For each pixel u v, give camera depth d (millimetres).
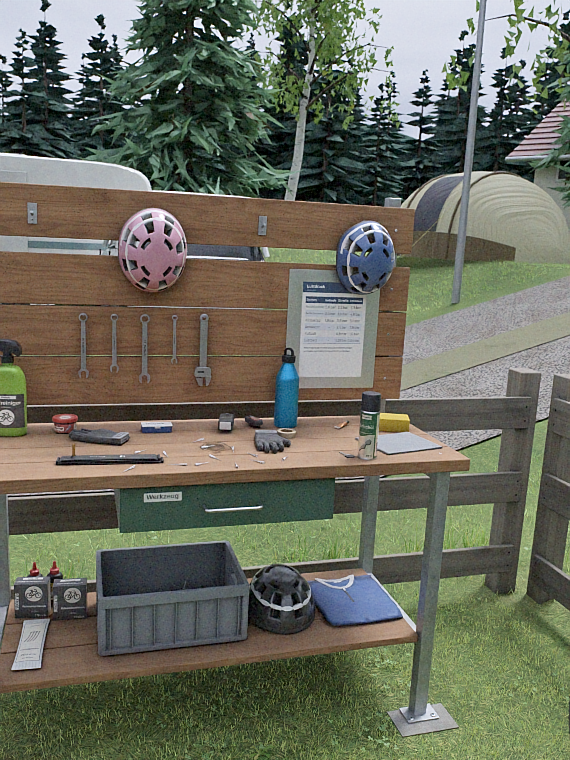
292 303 2134
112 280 1975
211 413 2301
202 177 17174
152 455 1735
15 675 1734
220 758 1847
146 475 1642
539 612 2683
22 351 1945
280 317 2134
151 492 1669
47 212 1891
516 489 2705
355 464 1792
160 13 17585
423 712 2051
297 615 2011
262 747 1864
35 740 1877
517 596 2800
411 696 2059
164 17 16914
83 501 2240
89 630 1948
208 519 1724
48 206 1889
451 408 2551
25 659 1778
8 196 1857
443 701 2126
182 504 1697
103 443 1854
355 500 2516
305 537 3051
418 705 2040
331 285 2157
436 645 2426
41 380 1975
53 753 1833
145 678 2166
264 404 2346
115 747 1867
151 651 1865
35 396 1979
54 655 1825
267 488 1752
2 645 1856
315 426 2141
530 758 1901
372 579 2305
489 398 2589
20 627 1945
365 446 1826
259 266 2084
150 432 1979
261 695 2113
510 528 2763
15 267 1897
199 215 2006
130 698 2069
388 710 2073
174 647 1872
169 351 2060
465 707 2103
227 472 1697
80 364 1996
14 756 1815
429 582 1963
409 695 2147
